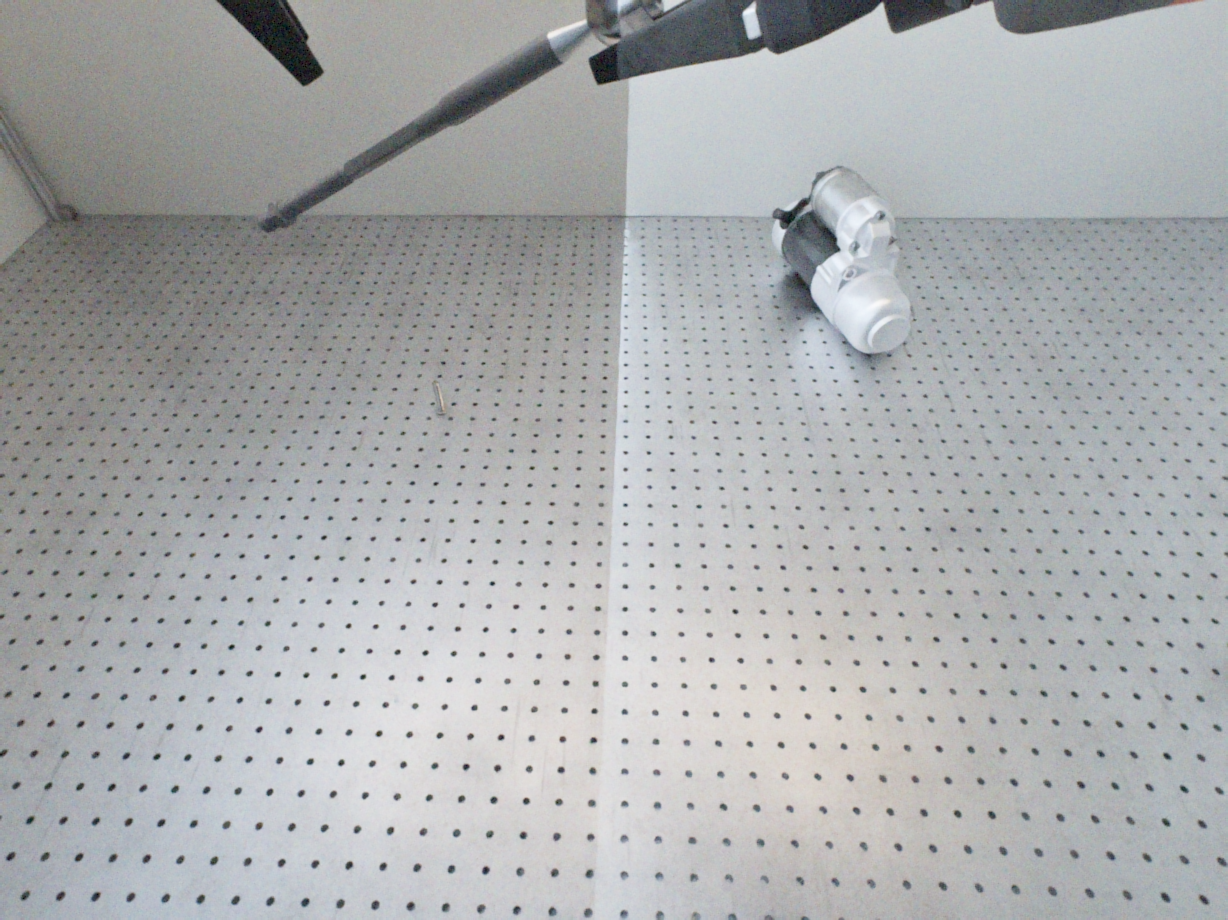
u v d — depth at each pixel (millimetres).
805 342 955
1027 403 868
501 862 545
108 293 1049
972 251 1089
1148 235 1110
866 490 786
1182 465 799
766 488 786
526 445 834
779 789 578
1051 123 1041
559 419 864
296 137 1093
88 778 591
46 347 967
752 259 1082
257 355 950
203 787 585
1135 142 1057
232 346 963
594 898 529
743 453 821
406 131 415
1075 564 715
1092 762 588
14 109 1079
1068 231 1122
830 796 574
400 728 616
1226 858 542
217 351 957
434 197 1157
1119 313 982
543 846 553
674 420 858
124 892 536
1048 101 1019
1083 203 1126
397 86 1034
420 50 998
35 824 569
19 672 655
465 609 692
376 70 1019
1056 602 687
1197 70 987
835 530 748
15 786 592
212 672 652
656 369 919
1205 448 815
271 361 941
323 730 615
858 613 683
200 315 1010
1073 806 566
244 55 1011
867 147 1074
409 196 1157
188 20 981
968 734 605
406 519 765
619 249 1105
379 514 770
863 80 1007
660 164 1105
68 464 825
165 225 1174
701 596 698
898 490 782
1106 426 841
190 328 991
